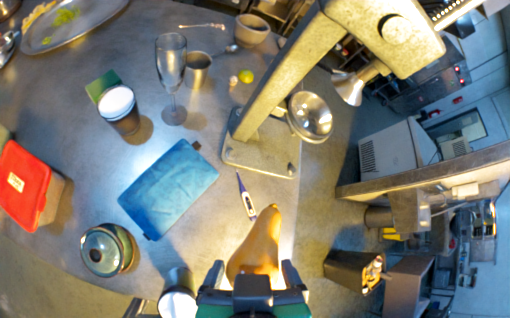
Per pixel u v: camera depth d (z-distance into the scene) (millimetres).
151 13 422
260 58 553
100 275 192
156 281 280
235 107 444
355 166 1981
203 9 521
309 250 1443
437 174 785
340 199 1740
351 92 211
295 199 463
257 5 1757
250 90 496
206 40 483
